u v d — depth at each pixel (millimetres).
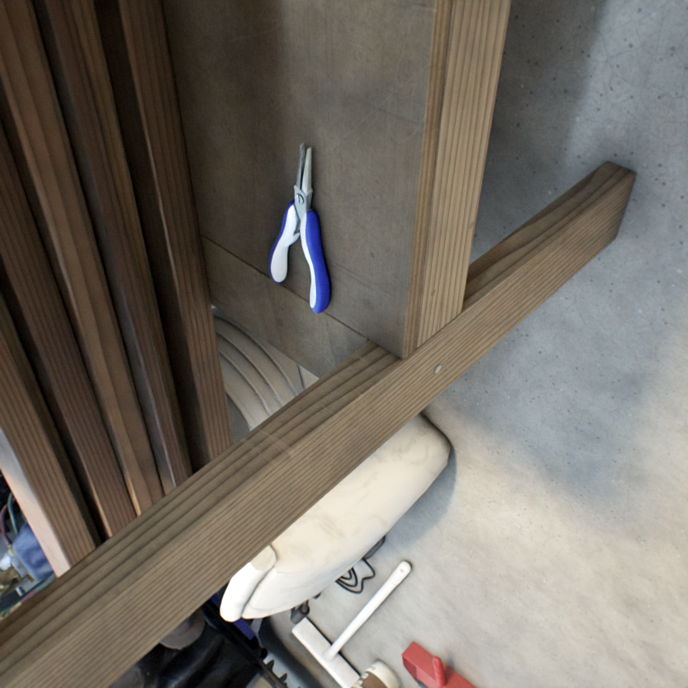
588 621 1312
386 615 1921
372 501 1198
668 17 705
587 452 1090
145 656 2323
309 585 1244
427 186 491
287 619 2527
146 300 758
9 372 679
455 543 1489
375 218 528
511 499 1281
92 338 702
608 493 1105
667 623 1167
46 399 761
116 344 730
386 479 1223
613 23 743
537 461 1180
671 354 900
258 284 689
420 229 512
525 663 1548
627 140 797
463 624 1649
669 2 697
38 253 633
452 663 1796
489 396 1178
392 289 557
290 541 1134
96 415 780
